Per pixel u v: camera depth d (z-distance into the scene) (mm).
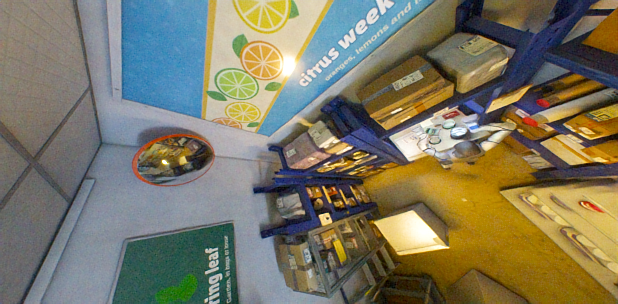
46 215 621
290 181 1497
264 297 1129
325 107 1137
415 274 2079
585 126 746
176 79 753
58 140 571
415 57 776
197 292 923
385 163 2021
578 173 1058
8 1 300
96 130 911
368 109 902
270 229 1415
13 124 377
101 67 648
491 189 1760
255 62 758
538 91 979
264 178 1831
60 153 606
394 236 1619
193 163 1100
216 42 644
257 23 614
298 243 1226
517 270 1552
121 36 559
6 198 406
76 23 502
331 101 1088
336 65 873
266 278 1211
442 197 2032
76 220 791
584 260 1255
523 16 847
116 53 601
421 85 733
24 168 445
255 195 1607
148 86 756
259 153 1751
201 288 944
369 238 1989
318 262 1148
